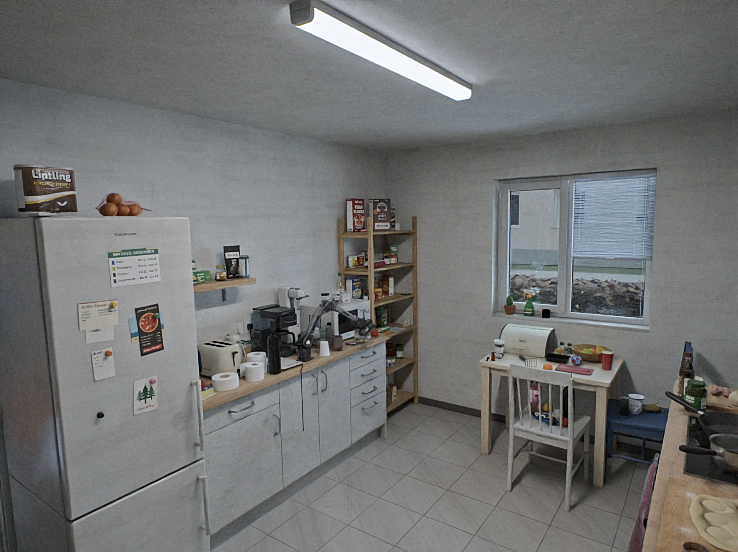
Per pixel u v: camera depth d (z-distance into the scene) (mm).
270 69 2065
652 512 1430
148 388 2027
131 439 1980
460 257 4271
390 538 2694
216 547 2634
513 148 3891
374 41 1676
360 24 1602
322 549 2615
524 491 3133
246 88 2346
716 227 3164
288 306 3428
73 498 1805
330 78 2210
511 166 3916
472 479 3290
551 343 3722
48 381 1777
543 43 1822
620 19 1615
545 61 2032
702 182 3182
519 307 4104
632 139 3392
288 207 3586
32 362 1852
